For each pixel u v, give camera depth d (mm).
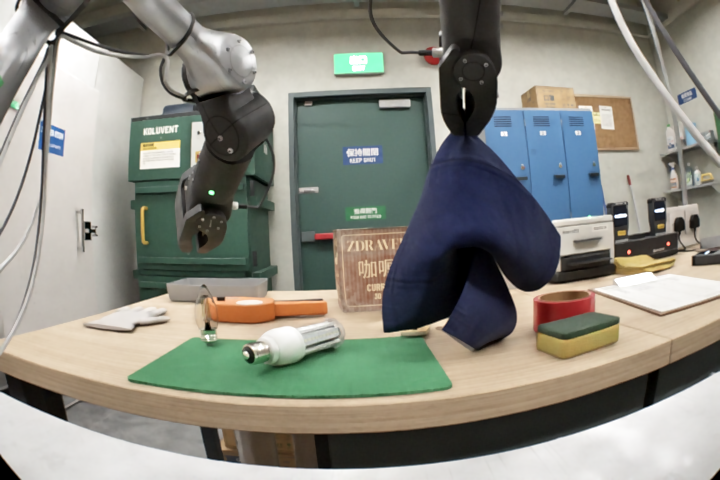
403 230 857
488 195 464
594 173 2691
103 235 2493
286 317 782
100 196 2494
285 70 3235
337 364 465
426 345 528
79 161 2132
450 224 453
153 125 2495
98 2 3190
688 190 3005
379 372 429
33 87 264
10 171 1451
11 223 1436
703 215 2772
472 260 471
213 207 543
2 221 1364
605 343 407
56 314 1711
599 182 2716
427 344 547
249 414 342
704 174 2609
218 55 414
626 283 726
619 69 3331
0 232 251
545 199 2690
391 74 3249
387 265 843
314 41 3273
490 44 407
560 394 350
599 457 238
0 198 1361
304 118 3279
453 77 430
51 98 309
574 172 2720
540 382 352
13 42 208
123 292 2675
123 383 348
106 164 2597
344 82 3231
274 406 345
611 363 355
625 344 393
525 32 3339
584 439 278
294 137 3209
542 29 3350
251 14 3298
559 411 376
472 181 472
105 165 2582
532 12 3371
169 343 540
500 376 384
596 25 3330
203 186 513
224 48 420
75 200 2069
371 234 849
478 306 461
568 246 925
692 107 2865
